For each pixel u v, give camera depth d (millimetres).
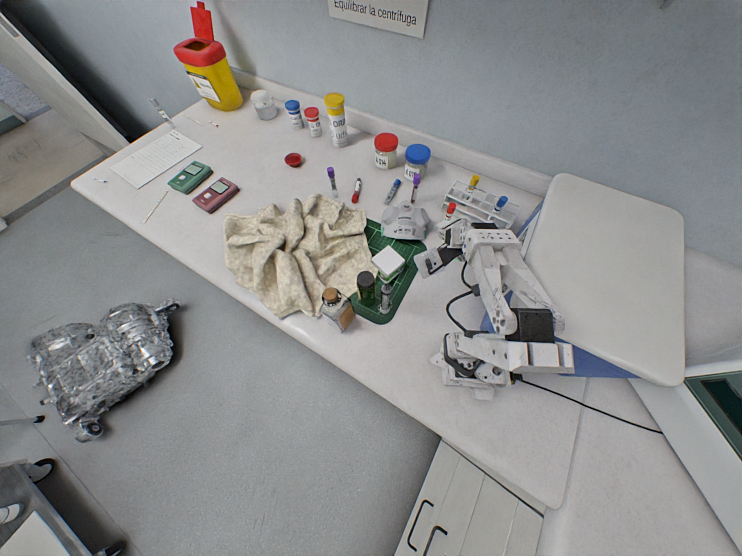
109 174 643
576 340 276
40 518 869
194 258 521
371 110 667
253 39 683
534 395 395
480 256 253
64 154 2065
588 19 357
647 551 310
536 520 404
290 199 595
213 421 1156
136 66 1120
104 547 958
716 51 321
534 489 343
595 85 407
